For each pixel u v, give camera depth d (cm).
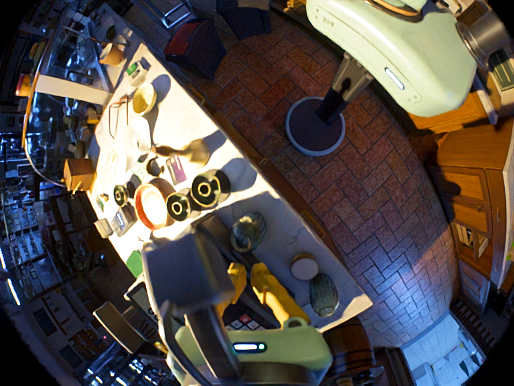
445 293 103.5
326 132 102.4
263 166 75.1
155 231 45.1
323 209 127.6
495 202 31.6
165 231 47.6
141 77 43.4
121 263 188.5
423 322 111.9
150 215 47.1
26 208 133.6
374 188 118.1
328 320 41.1
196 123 41.8
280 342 6.2
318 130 103.3
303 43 114.8
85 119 66.8
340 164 121.7
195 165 41.3
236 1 75.1
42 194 205.7
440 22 6.3
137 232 50.7
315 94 119.2
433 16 6.4
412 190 110.8
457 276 98.5
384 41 10.2
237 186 41.5
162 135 44.2
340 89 57.0
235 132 120.6
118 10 130.4
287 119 106.2
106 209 54.1
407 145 108.2
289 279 41.7
